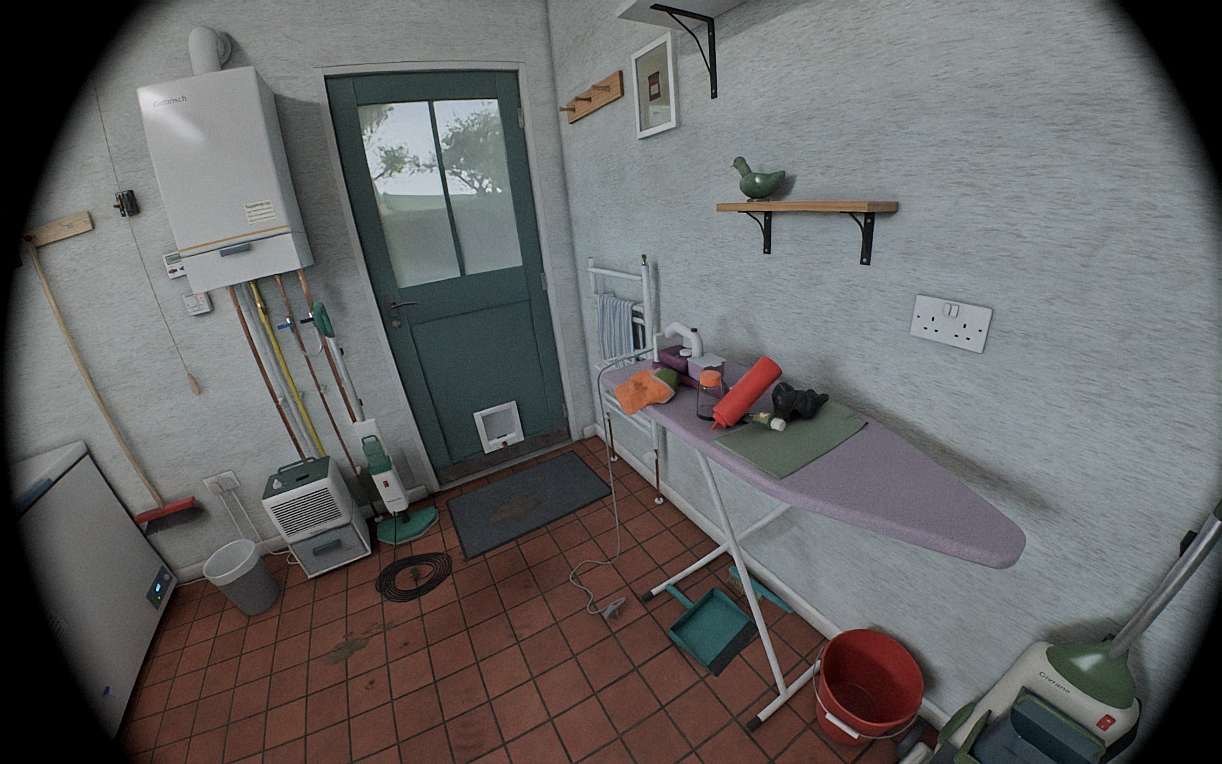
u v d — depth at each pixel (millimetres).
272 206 1109
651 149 1275
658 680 1134
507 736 994
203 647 1167
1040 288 527
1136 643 457
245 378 1430
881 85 632
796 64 757
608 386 1096
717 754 921
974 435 688
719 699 1061
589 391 2402
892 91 621
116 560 1089
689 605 1320
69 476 972
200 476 1418
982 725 565
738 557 1043
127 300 1090
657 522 1778
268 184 1080
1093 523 518
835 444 729
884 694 940
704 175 1113
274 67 1120
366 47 1261
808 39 711
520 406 2237
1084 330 484
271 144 1063
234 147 984
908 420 807
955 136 562
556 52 1592
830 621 1174
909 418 804
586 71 1446
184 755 801
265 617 1331
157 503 1286
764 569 1406
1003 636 693
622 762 923
